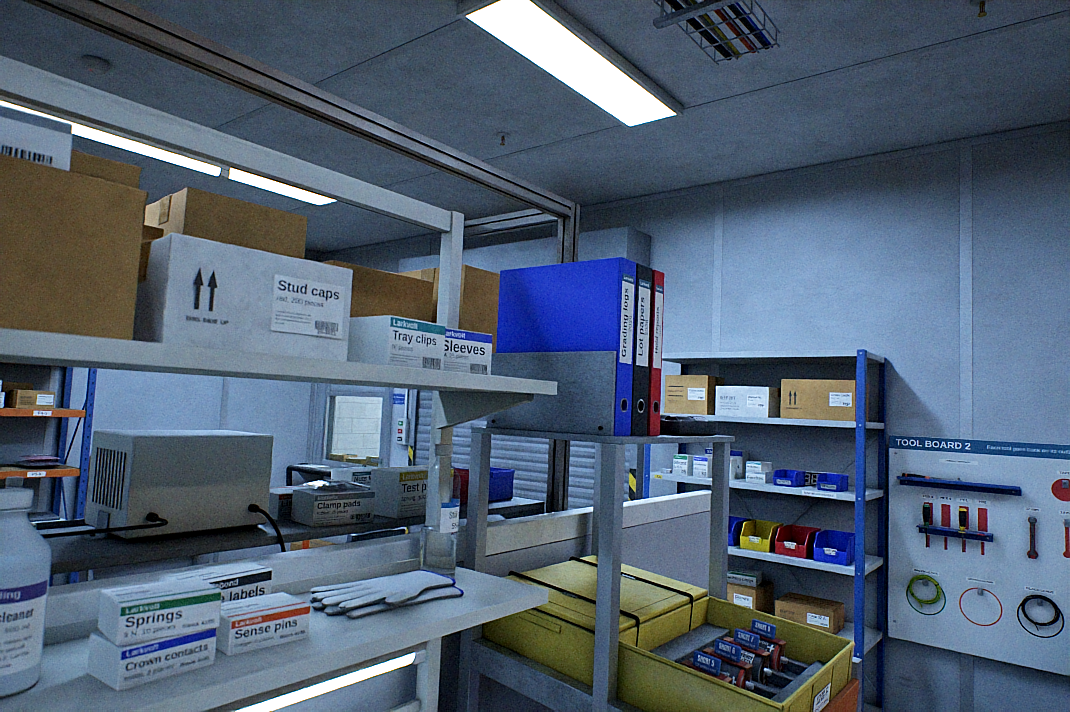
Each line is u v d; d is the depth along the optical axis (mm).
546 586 1389
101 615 728
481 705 1430
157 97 3414
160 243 743
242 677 722
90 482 1165
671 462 4322
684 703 1094
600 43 2688
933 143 3544
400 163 4200
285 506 1353
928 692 3362
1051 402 3161
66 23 2758
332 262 1354
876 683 3483
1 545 656
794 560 3358
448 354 1047
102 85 3307
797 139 3571
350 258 6600
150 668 701
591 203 4835
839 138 3535
